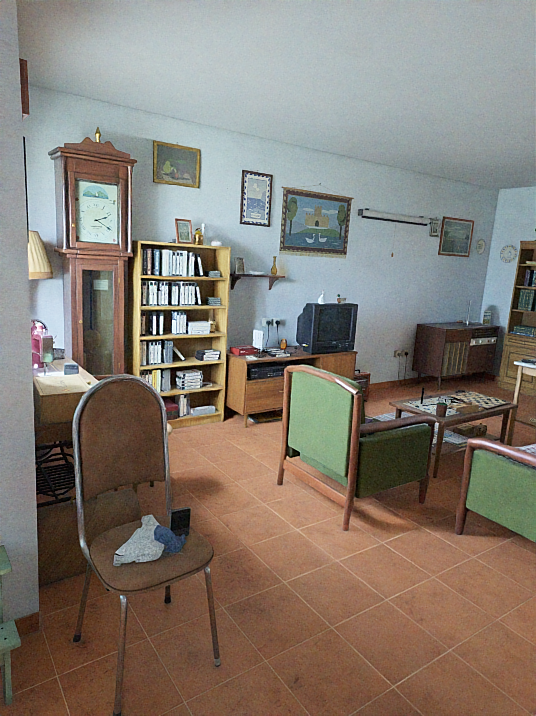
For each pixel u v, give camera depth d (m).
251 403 4.320
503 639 2.094
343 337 4.830
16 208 1.664
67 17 2.349
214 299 4.283
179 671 1.833
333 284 5.284
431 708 1.751
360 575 2.444
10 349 1.736
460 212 6.247
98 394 1.866
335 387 2.837
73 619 2.054
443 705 1.766
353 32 2.306
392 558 2.600
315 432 3.005
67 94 3.528
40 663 1.837
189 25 2.339
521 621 2.207
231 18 2.243
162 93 3.378
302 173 4.783
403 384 6.260
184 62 2.798
